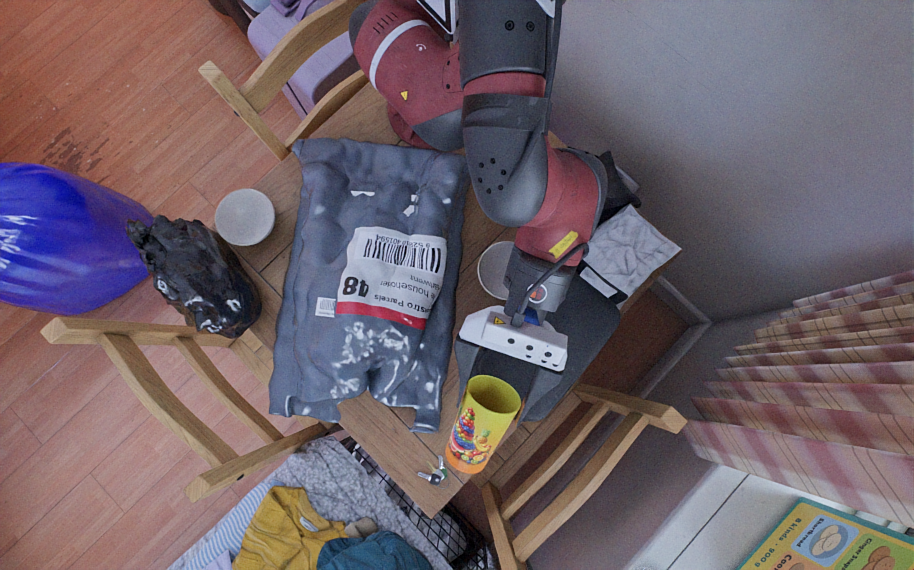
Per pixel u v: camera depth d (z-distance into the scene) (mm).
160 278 891
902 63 668
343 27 1029
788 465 660
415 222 996
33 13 2000
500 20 403
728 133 995
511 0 400
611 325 758
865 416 544
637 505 1115
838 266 1045
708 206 1223
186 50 1979
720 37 845
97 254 1546
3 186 1341
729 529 860
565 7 1071
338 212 1012
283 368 1030
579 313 756
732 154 1030
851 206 905
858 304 762
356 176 1056
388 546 1032
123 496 1717
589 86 1217
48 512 1711
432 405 1018
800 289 1199
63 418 1756
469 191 1110
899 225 860
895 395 544
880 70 695
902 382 574
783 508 866
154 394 858
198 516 1708
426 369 1027
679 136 1110
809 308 914
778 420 718
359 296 909
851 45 699
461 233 1095
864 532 712
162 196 1885
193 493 769
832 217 958
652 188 1348
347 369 925
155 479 1726
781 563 783
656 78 1028
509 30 403
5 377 1777
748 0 760
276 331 1051
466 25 423
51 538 1695
